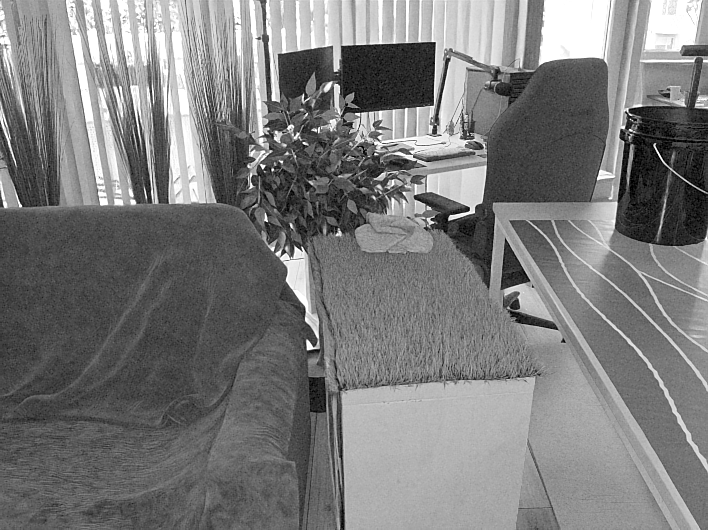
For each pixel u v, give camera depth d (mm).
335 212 2036
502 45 3912
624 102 4569
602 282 1565
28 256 1647
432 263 1682
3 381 1703
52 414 1628
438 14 3738
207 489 1170
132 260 1652
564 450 1830
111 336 1638
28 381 1678
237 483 1183
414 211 4142
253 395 1429
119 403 1671
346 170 1988
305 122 1881
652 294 1497
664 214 1758
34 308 1666
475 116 3402
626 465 1764
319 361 2376
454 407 1236
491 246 2386
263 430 1327
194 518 1190
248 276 1672
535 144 2182
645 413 1063
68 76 3346
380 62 3008
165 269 1627
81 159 3526
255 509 1184
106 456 1492
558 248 1785
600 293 1506
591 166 2384
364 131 3829
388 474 1285
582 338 1307
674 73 5178
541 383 2157
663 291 1512
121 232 1640
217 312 1622
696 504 865
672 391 1122
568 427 1930
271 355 1599
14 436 1563
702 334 1312
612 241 1833
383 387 1198
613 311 1418
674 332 1322
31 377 1681
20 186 1988
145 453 1495
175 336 1686
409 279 1579
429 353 1261
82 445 1530
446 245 1812
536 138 2172
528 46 3981
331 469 2021
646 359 1225
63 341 1673
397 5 3656
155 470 1414
